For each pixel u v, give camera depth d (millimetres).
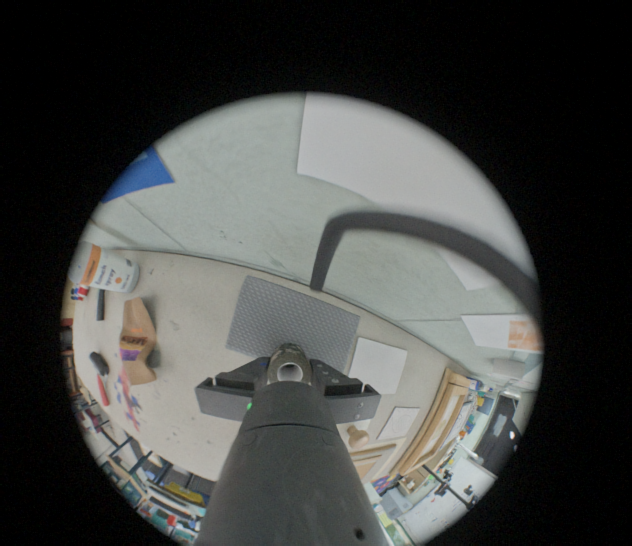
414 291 101
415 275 80
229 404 78
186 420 170
